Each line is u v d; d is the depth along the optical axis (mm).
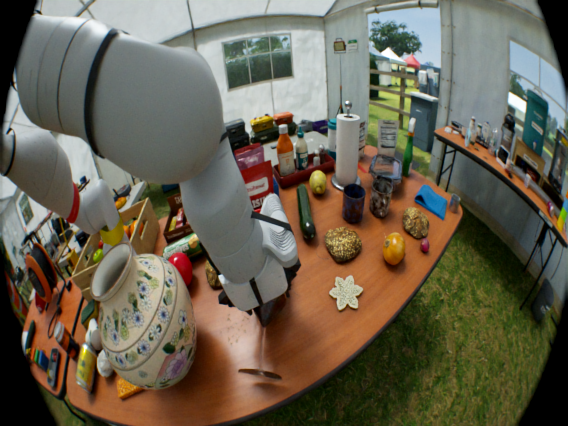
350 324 342
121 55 51
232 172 157
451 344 638
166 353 181
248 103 3431
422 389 547
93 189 237
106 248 274
